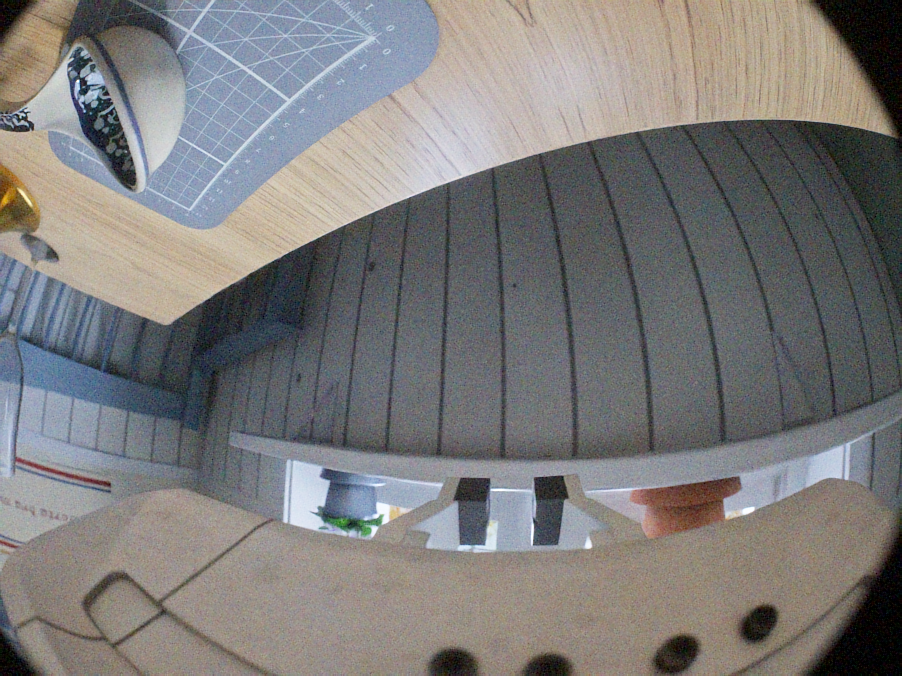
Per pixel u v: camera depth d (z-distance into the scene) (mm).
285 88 88
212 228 171
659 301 354
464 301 519
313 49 74
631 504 410
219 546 52
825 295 197
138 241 176
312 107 98
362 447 539
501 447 416
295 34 68
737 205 304
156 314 320
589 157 467
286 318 636
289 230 177
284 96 92
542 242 474
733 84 55
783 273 248
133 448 692
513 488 280
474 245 542
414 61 81
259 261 210
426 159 127
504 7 60
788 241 245
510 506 518
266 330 652
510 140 113
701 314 317
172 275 228
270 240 186
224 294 978
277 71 81
